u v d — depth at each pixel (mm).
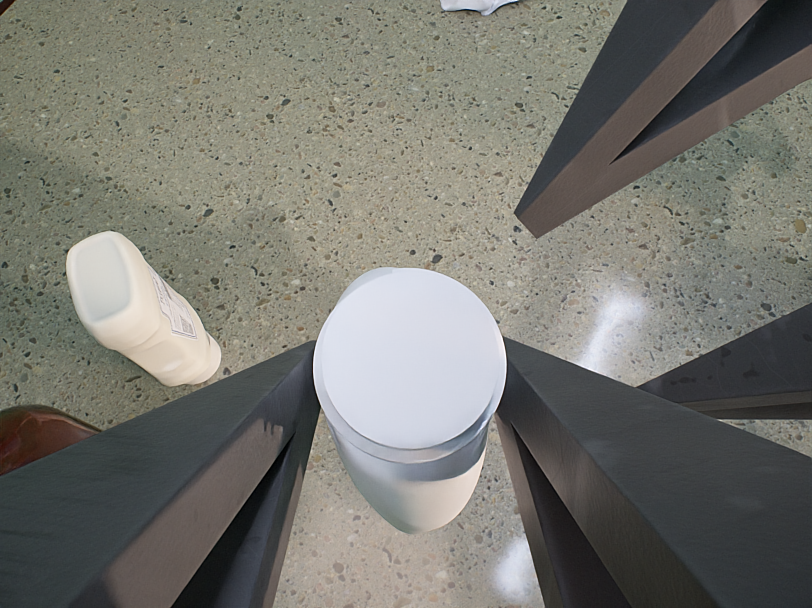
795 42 112
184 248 571
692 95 115
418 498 99
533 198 114
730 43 116
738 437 63
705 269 511
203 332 486
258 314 536
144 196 600
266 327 530
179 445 68
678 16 97
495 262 533
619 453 62
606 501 59
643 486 55
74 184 615
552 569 80
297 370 97
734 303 497
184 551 60
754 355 84
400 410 78
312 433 106
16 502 56
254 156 607
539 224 121
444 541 446
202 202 590
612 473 58
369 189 577
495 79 616
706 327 491
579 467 65
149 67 671
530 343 500
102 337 387
